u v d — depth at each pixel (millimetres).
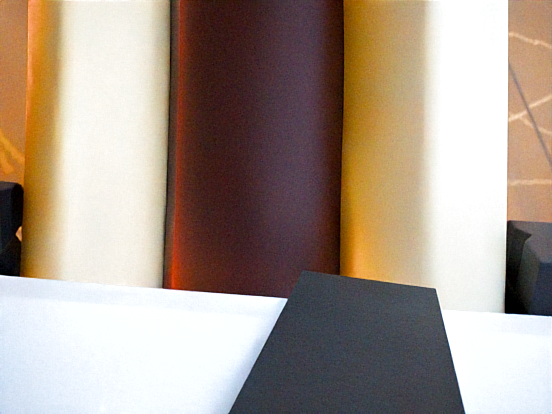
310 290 57
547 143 210
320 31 95
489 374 50
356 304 54
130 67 99
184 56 97
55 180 94
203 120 96
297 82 95
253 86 94
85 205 95
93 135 96
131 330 52
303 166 95
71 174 94
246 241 93
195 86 96
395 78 93
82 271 95
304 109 95
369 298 56
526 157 210
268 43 94
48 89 96
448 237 89
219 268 94
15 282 58
